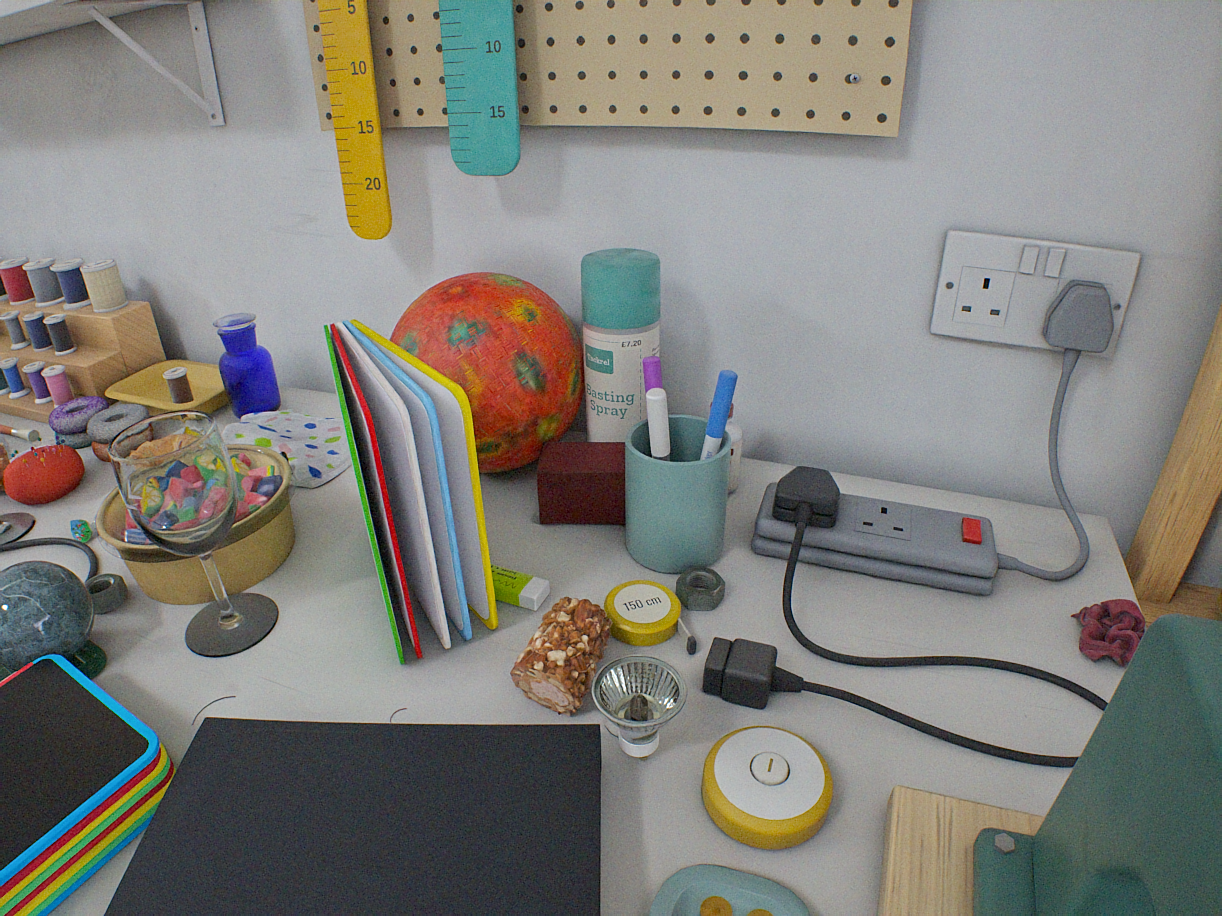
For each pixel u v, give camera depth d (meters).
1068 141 0.480
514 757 0.363
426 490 0.445
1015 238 0.519
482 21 0.536
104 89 0.758
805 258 0.593
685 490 0.498
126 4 0.591
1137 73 0.441
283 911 0.290
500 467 0.622
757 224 0.593
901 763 0.388
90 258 0.904
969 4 0.461
